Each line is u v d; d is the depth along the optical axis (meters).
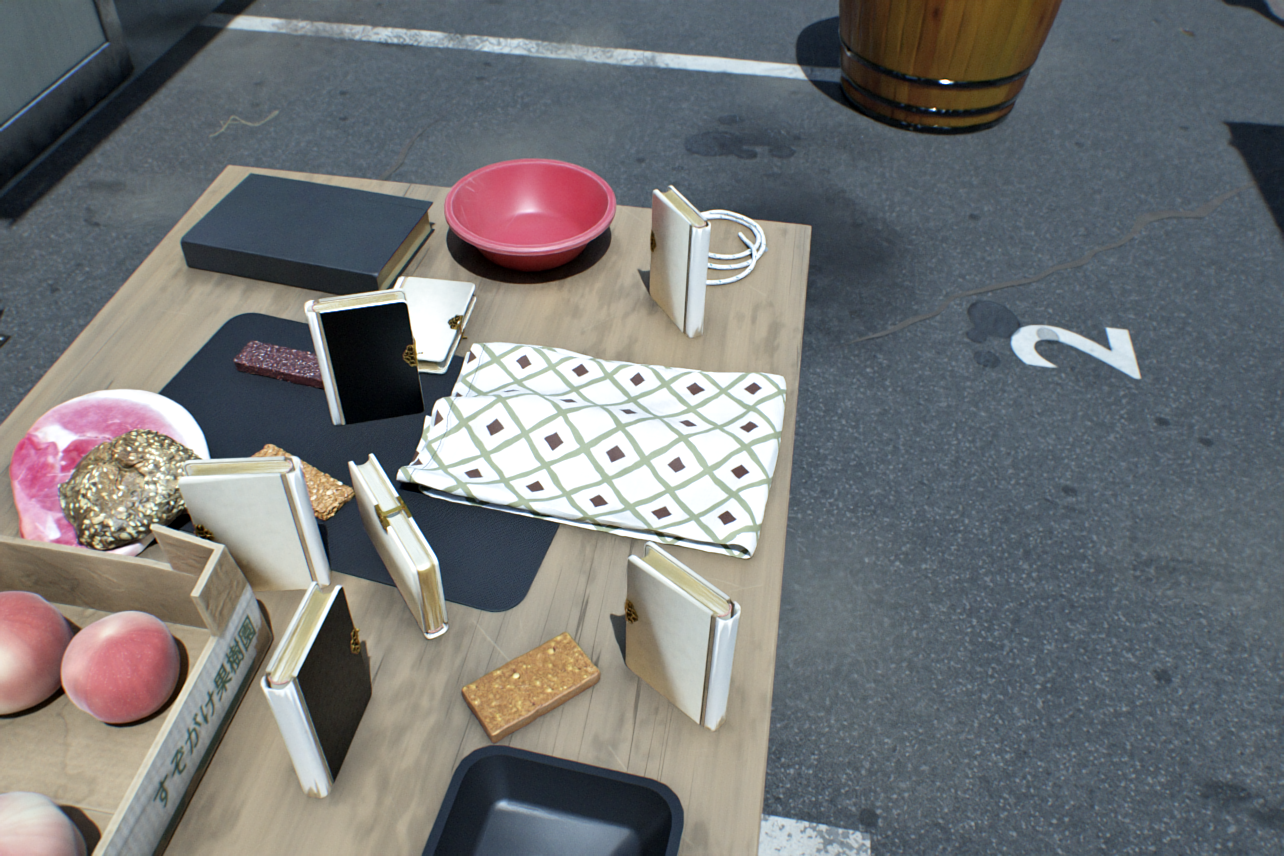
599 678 0.767
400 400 0.952
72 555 0.752
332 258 1.084
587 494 0.889
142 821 0.633
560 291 1.110
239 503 0.753
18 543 0.755
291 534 0.779
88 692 0.687
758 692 0.764
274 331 1.050
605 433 0.926
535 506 0.868
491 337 1.052
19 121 2.748
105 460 0.847
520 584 0.829
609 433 0.926
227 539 0.777
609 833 0.683
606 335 1.058
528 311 1.084
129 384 0.991
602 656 0.784
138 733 0.719
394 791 0.704
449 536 0.863
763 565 0.849
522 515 0.881
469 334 1.055
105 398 0.957
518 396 0.944
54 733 0.718
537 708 0.739
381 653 0.782
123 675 0.690
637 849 0.675
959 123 3.008
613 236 1.186
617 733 0.738
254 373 1.000
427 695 0.757
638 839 0.679
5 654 0.689
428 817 0.691
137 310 1.072
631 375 0.997
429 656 0.781
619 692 0.762
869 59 2.969
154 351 1.026
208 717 0.700
